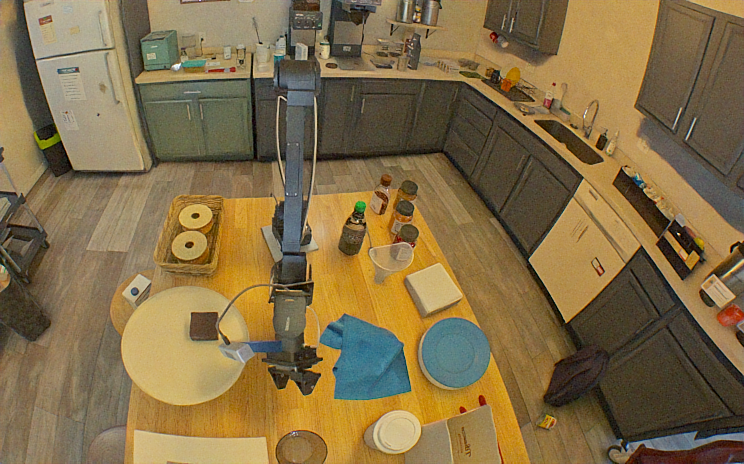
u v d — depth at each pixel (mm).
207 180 2513
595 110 1395
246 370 535
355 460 338
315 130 571
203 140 2554
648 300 465
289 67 507
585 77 1468
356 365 529
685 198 513
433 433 281
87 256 1718
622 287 683
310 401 471
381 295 703
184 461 293
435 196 2328
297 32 2485
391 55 2745
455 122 2545
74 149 2234
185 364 456
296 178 528
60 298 1393
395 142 2682
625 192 876
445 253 1808
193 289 609
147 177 2515
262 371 534
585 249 1038
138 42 2199
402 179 2539
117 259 1736
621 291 681
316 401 470
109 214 2090
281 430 412
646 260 565
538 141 1554
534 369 925
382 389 480
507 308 1348
